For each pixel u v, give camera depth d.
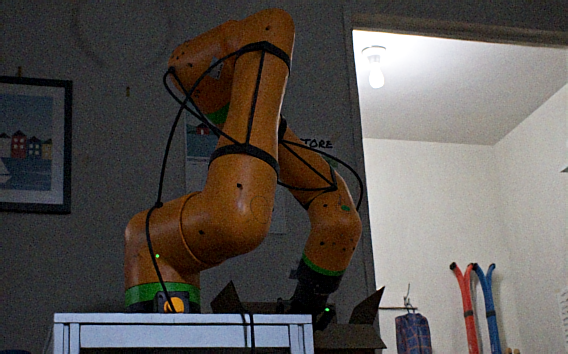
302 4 3.495
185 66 2.135
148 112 3.204
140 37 3.285
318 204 2.317
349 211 2.280
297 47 3.432
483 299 5.598
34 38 3.184
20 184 2.998
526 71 5.095
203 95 2.161
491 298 5.518
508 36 3.745
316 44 3.456
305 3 3.500
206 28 3.362
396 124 5.593
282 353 1.778
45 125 3.078
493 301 5.611
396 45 4.767
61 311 2.922
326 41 3.471
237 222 1.799
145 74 3.245
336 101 3.402
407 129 5.664
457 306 5.541
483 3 3.708
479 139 5.854
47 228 2.992
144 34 3.292
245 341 1.713
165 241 1.872
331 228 2.258
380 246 5.537
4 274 2.913
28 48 3.167
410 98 5.301
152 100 3.222
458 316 5.522
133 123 3.178
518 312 5.604
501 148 5.865
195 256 1.873
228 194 1.817
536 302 5.433
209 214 1.818
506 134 5.811
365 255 3.227
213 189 1.838
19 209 2.968
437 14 3.620
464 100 5.362
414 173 5.748
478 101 5.384
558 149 5.298
